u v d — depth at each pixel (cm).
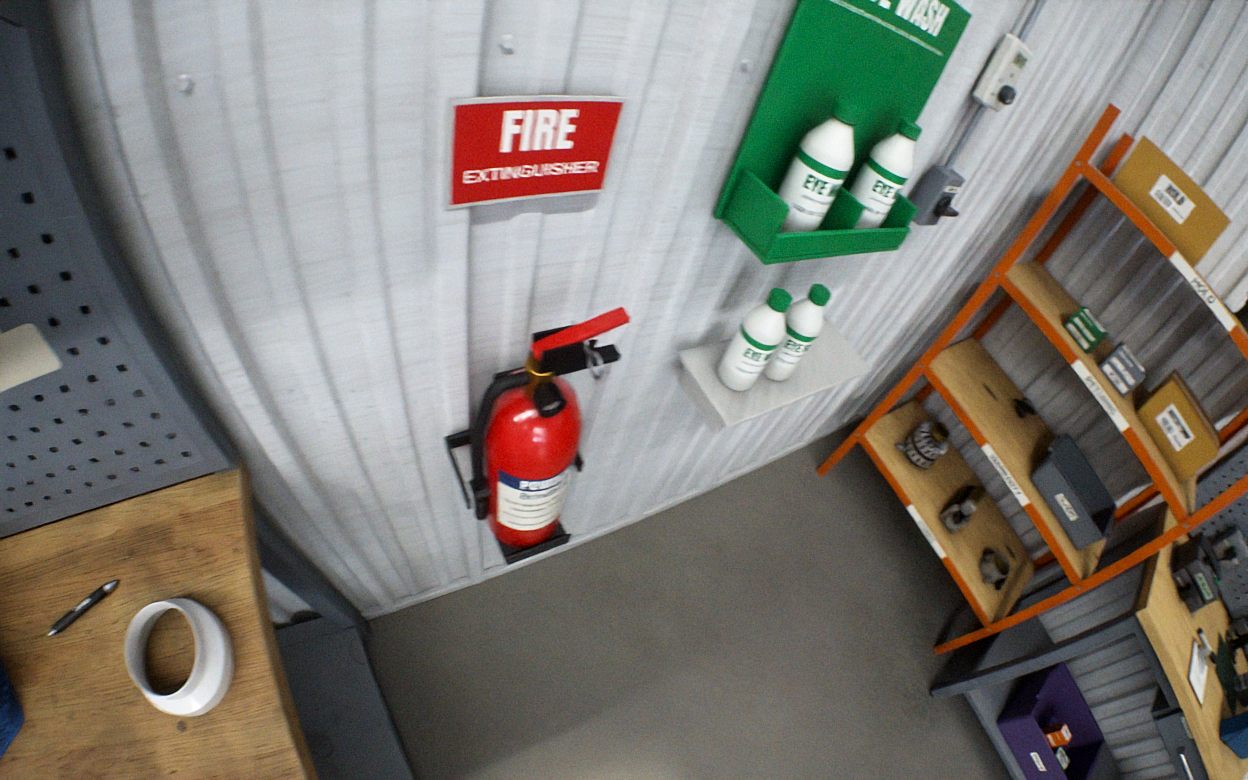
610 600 139.8
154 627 34.3
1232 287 72.8
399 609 121.1
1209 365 84.0
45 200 16.7
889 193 61.7
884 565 168.7
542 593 136.1
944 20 47.3
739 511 169.4
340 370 53.3
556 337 53.3
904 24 46.0
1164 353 97.9
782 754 119.5
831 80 49.8
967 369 142.0
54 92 13.5
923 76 55.0
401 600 119.4
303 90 28.7
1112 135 94.2
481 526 107.8
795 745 121.8
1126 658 112.7
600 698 121.0
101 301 24.9
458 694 112.1
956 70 61.0
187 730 29.7
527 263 55.6
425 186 41.4
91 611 31.3
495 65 35.9
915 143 72.7
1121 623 78.4
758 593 151.7
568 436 60.0
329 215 38.5
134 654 29.3
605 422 92.9
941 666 146.0
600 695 121.6
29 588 27.9
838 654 143.2
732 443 144.4
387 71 31.5
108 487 36.5
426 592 122.9
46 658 24.9
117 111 18.8
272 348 45.2
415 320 54.1
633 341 76.5
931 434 155.8
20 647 23.4
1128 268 103.4
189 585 38.9
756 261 79.2
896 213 70.1
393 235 44.1
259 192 32.2
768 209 54.5
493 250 52.4
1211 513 64.4
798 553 164.2
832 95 51.9
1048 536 108.3
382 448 68.7
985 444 123.8
